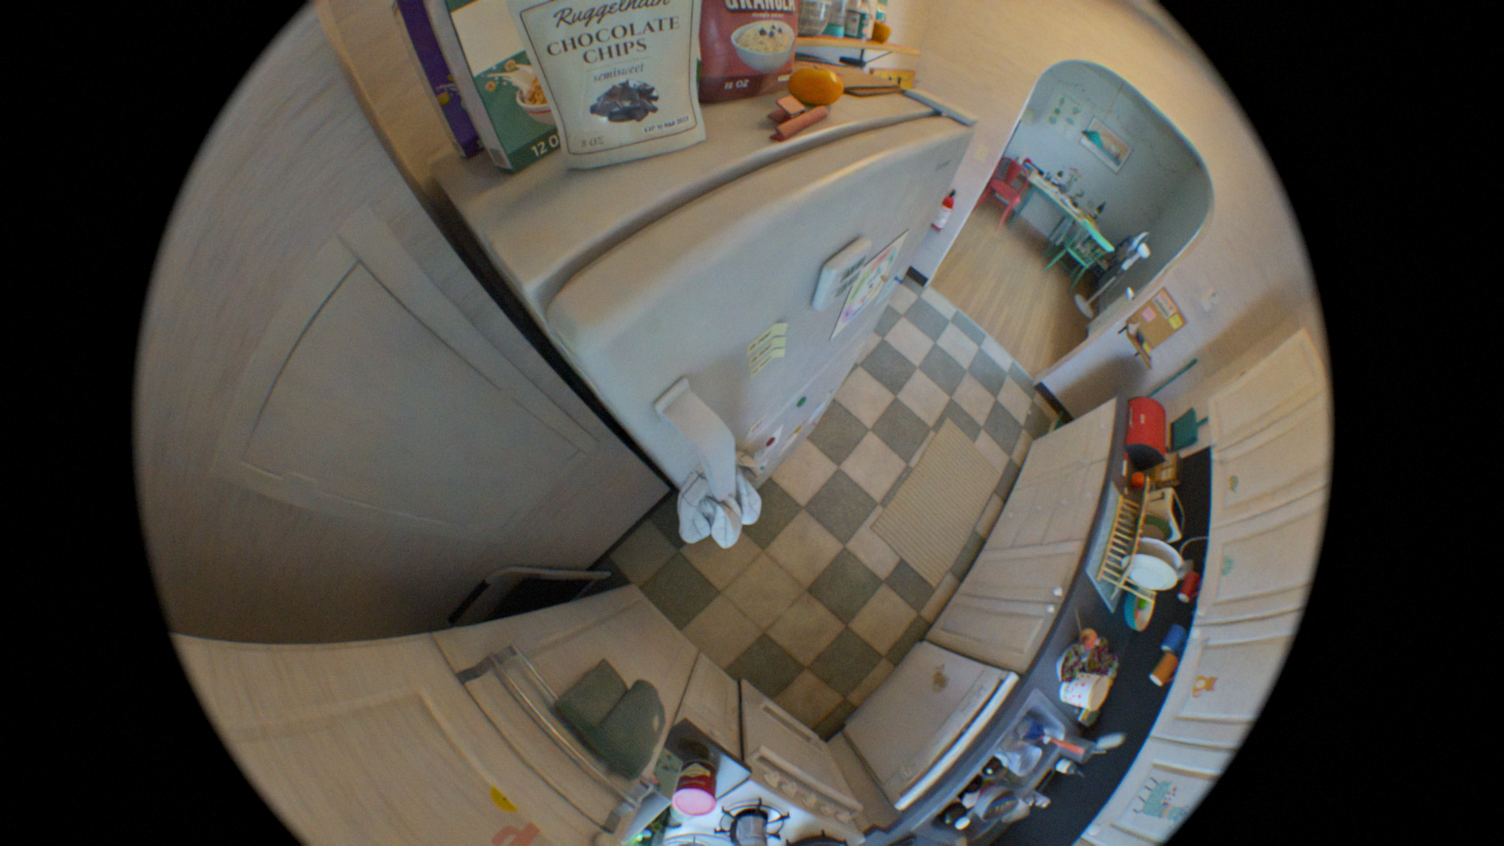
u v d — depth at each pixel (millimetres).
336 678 124
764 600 1571
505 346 429
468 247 569
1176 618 370
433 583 588
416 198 194
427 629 657
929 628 1475
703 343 249
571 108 162
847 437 1869
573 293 168
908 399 1952
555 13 89
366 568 372
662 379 240
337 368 210
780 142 230
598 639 802
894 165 250
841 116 265
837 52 750
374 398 278
